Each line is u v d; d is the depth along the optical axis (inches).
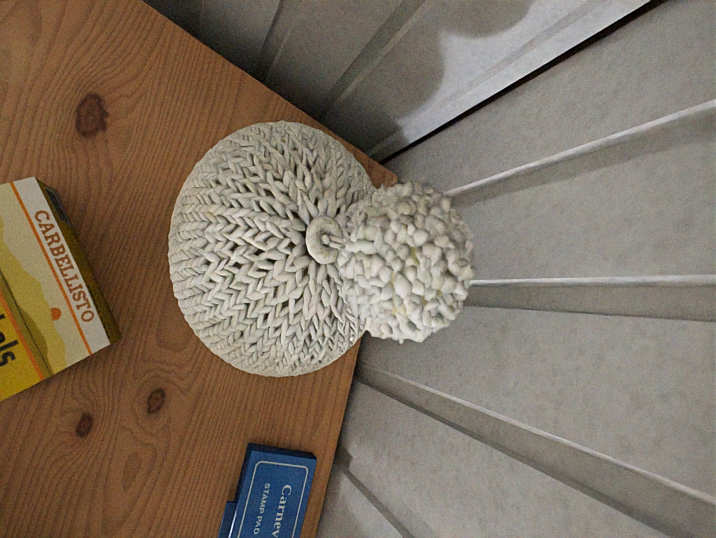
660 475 6.25
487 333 10.33
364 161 15.73
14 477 9.64
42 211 8.76
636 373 6.96
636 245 7.60
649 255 7.34
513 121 11.88
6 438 9.58
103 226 10.77
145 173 11.37
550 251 9.32
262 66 16.37
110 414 10.77
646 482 6.59
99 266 10.70
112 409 10.79
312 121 14.46
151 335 11.37
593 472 7.33
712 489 5.67
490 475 8.98
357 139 18.95
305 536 13.92
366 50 13.58
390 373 13.93
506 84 12.60
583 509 7.08
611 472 7.08
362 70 14.61
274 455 12.73
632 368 7.04
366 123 17.38
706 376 6.11
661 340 6.77
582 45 11.32
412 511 11.21
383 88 14.76
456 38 11.56
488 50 11.59
